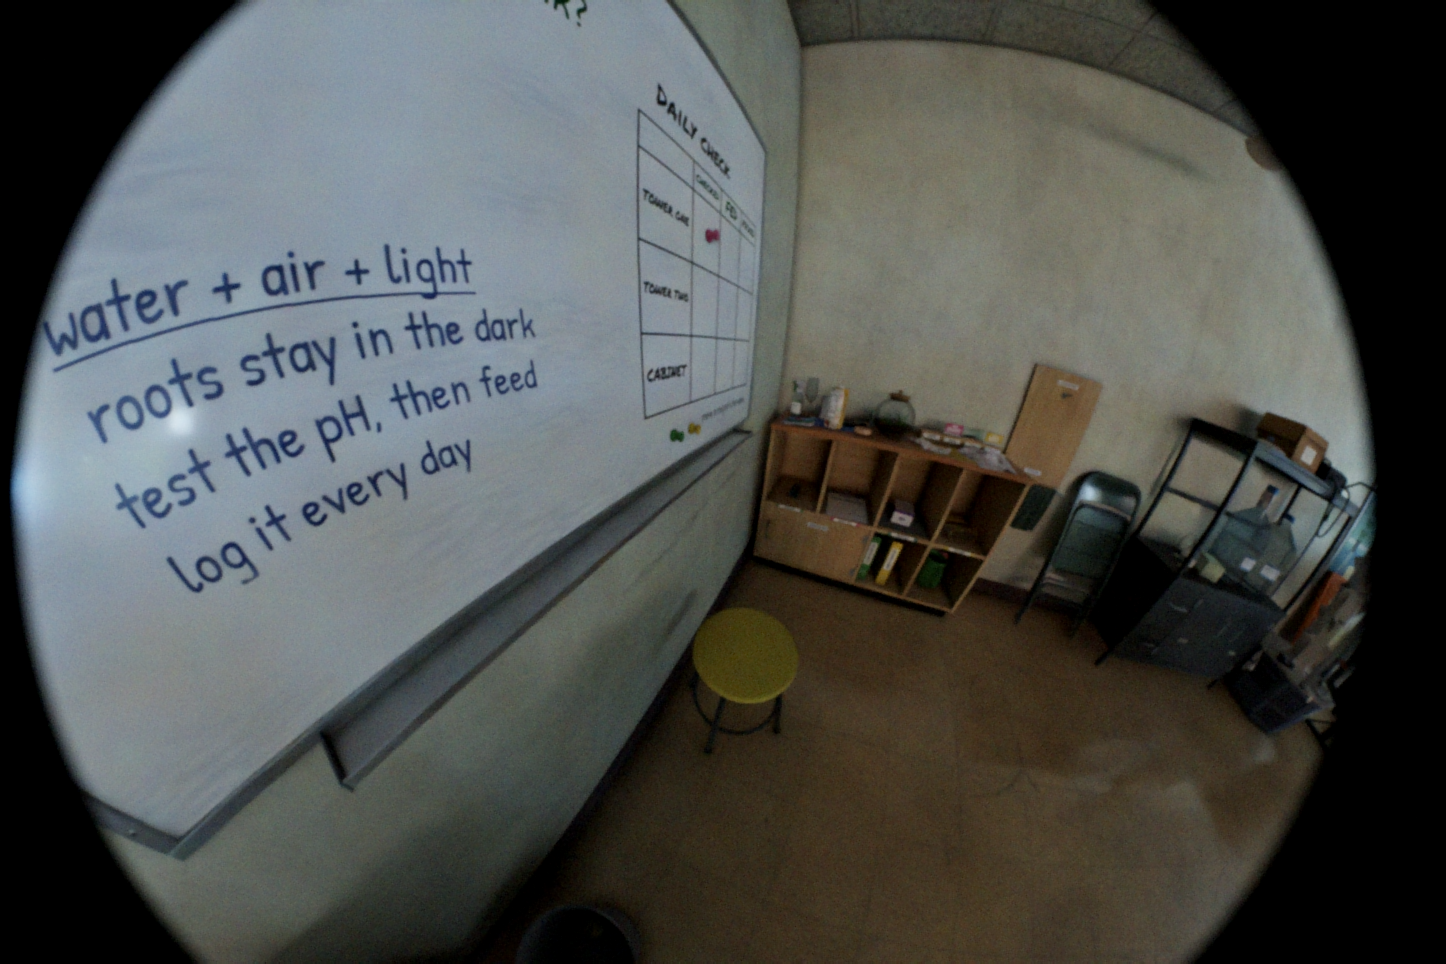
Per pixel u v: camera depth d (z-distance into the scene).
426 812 0.264
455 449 0.262
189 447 0.072
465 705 0.329
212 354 0.073
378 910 0.158
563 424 0.383
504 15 0.098
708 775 0.857
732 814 0.746
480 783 0.355
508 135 0.182
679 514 0.830
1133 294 0.597
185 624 0.070
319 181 0.087
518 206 0.230
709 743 0.893
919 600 1.414
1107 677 0.883
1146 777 0.427
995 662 1.133
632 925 0.442
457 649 0.273
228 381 0.087
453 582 0.287
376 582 0.211
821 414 1.468
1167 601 0.665
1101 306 0.713
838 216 1.115
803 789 0.802
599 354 0.406
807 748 0.926
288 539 0.141
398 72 0.079
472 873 0.328
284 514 0.137
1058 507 1.166
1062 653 1.085
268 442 0.120
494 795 0.383
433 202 0.164
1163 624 0.693
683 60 0.295
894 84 0.668
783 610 1.522
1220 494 0.560
